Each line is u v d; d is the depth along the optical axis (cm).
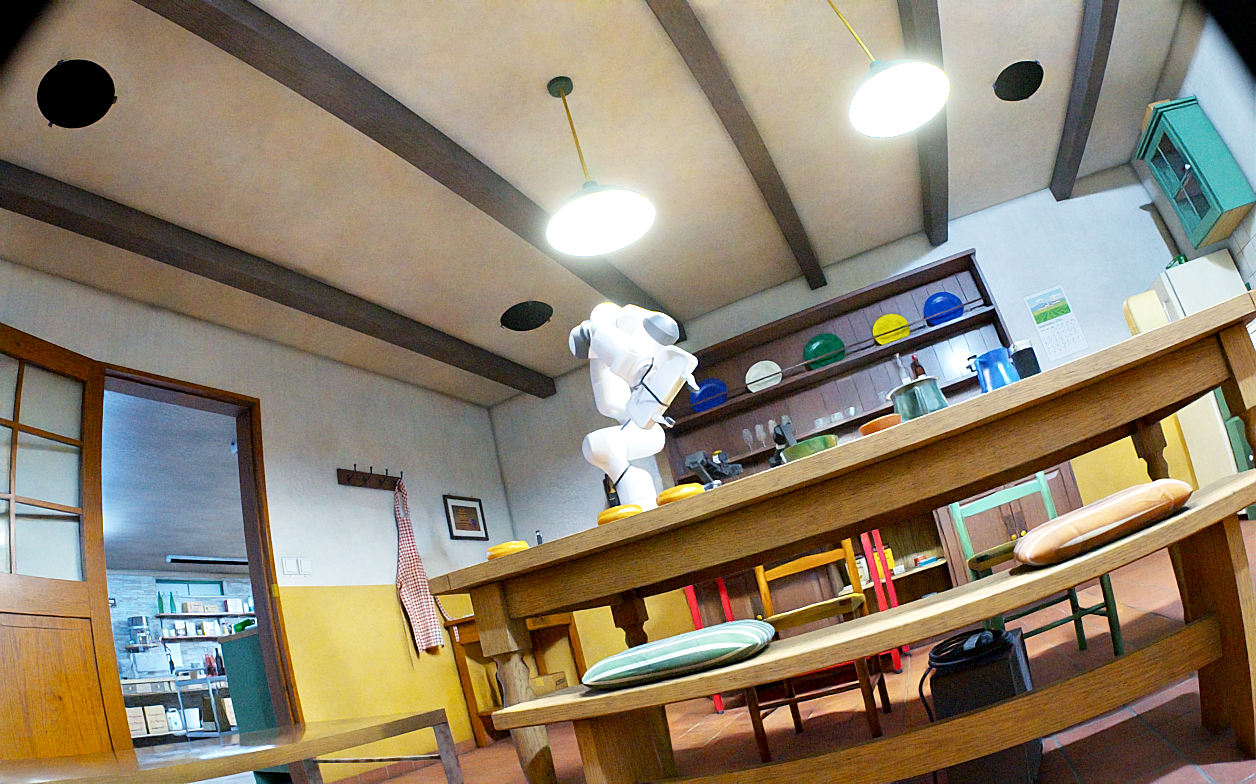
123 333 232.1
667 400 149.3
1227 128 184.2
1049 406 103.7
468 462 460.6
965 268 362.1
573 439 471.1
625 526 130.0
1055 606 268.3
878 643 85.4
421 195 251.9
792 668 90.0
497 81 202.0
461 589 149.4
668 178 284.1
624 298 363.9
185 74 146.3
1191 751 72.2
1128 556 71.2
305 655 280.7
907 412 145.2
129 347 234.2
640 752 117.3
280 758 104.5
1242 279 229.2
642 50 202.7
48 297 194.0
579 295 373.7
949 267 356.5
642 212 199.8
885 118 172.2
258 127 183.1
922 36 193.1
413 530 385.2
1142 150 247.9
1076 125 257.0
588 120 234.5
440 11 164.1
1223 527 66.7
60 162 148.4
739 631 100.7
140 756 98.8
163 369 250.9
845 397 389.1
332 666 293.2
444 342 370.4
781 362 409.4
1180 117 205.0
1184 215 241.5
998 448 107.6
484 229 288.5
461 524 428.6
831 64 222.9
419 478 406.3
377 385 396.0
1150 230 306.6
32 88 113.5
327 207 238.8
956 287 364.3
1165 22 178.4
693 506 124.5
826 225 353.9
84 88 122.2
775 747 205.5
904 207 347.0
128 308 236.7
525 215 266.9
